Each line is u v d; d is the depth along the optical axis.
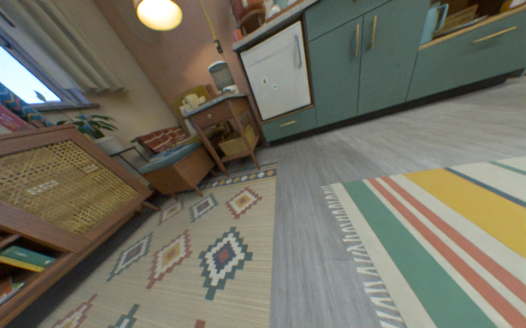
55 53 0.776
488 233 0.283
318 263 0.347
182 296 0.393
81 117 0.724
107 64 1.025
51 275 0.507
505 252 0.254
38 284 0.480
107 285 0.528
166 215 0.840
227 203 0.716
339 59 0.763
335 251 0.357
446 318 0.219
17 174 0.505
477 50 0.666
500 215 0.300
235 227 0.550
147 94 1.356
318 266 0.342
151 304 0.405
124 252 0.670
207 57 1.214
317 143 0.963
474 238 0.284
